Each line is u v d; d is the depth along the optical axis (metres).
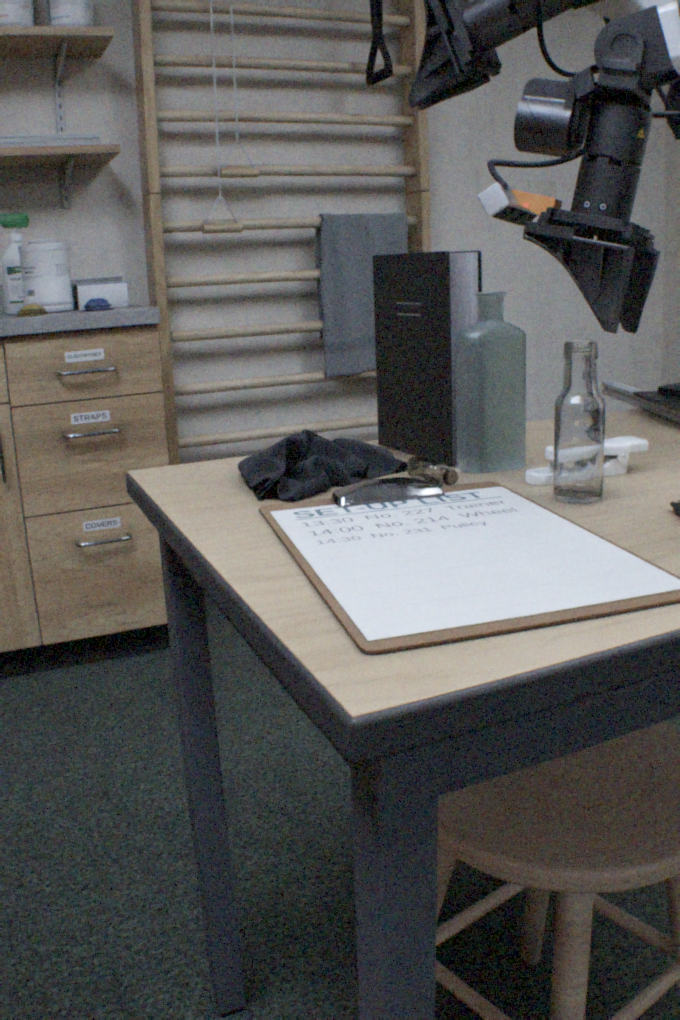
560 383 3.076
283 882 1.350
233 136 2.443
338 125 2.557
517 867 0.718
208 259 2.495
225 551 0.652
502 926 1.225
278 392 2.668
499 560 0.593
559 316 3.015
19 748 1.777
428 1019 0.505
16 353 1.895
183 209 2.435
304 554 0.624
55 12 2.034
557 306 3.003
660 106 3.004
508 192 0.800
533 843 0.742
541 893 1.069
